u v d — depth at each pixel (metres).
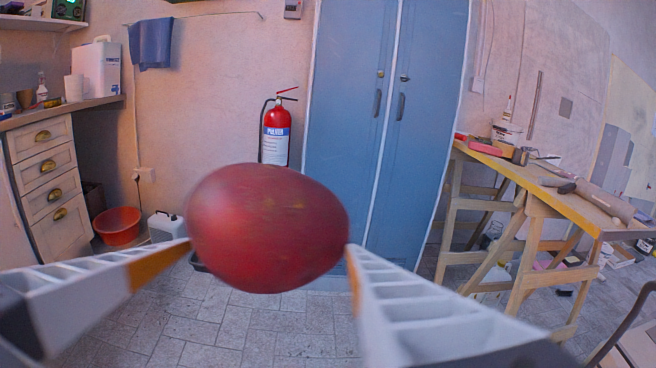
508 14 1.198
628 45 1.146
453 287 1.381
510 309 0.701
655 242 1.512
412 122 0.985
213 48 1.289
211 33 1.253
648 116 1.369
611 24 1.102
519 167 0.815
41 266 0.057
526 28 1.211
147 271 0.092
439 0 0.793
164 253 0.106
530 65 1.309
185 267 1.325
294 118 1.468
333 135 1.000
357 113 0.969
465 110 1.457
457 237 1.814
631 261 1.492
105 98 1.133
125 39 1.207
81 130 1.405
